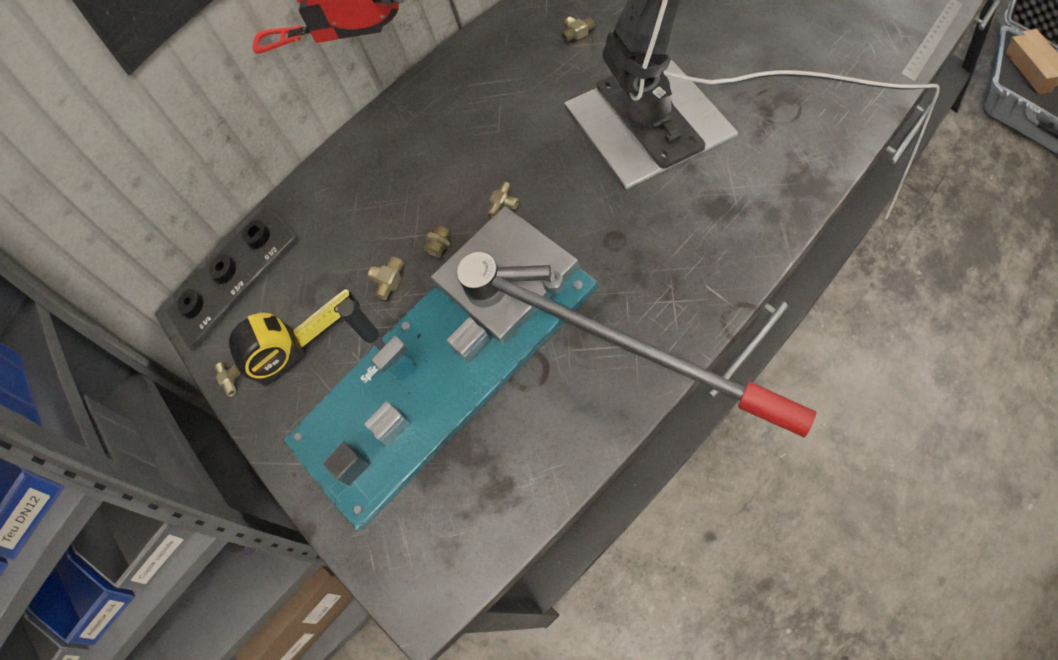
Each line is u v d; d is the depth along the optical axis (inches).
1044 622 48.74
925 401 61.70
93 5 22.99
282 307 35.74
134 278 35.36
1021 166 71.60
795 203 33.94
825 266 61.27
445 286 33.06
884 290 67.58
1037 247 66.55
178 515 27.90
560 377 31.71
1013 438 58.04
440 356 32.39
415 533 29.38
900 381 63.09
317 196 38.82
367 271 35.86
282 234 37.40
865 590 54.90
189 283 37.71
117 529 32.24
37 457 18.95
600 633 57.29
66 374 25.80
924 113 39.47
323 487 30.28
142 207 33.17
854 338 65.88
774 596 56.33
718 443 63.58
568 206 35.75
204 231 38.14
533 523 28.92
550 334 32.46
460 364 32.06
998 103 72.43
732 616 56.17
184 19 27.89
